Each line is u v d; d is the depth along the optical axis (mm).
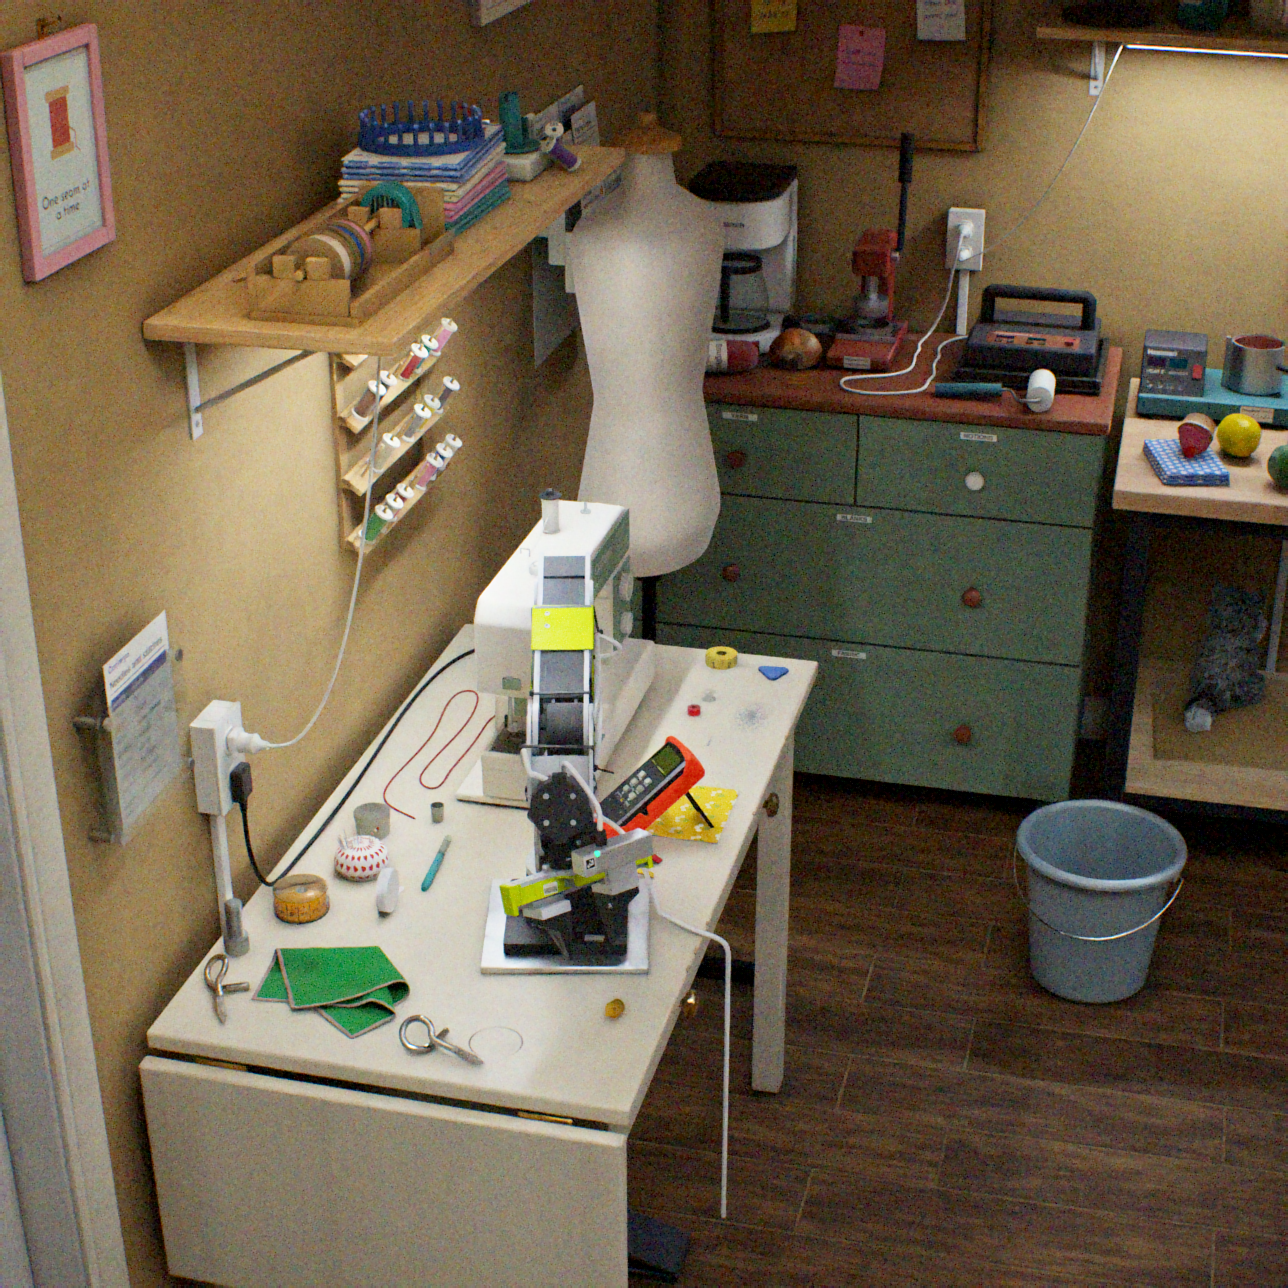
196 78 2272
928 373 4022
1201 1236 3136
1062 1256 3103
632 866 2389
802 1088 3472
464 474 3298
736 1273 3078
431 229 2435
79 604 2150
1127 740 3879
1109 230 4108
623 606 3022
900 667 4087
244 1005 2400
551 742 2323
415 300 2275
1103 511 4348
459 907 2585
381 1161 2310
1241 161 3990
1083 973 3637
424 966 2471
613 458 3259
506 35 3265
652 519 3271
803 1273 3077
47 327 2028
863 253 4049
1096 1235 3143
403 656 3115
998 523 3917
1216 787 3909
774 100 4156
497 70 3242
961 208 4158
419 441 3080
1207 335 4034
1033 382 3840
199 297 2292
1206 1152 3313
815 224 4248
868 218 4216
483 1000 2410
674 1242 3092
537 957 2470
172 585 2353
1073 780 4390
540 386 3643
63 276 2046
